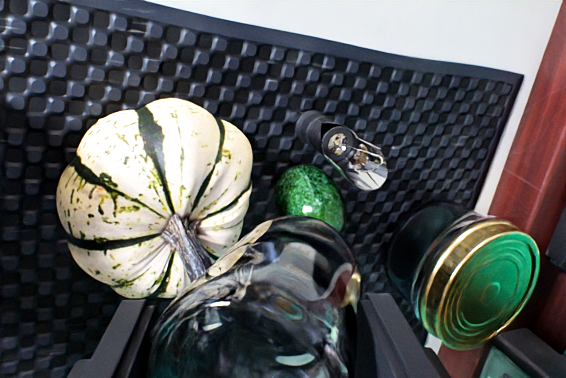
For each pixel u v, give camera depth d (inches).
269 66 12.08
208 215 10.02
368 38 13.10
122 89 10.81
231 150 10.02
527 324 19.22
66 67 10.16
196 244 9.46
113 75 10.61
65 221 9.47
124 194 9.10
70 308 12.37
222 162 9.79
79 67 10.27
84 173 9.24
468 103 15.43
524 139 16.79
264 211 13.73
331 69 12.85
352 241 15.66
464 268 13.38
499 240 13.61
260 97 12.30
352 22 12.71
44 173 10.80
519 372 17.67
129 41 10.48
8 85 9.84
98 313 12.76
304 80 12.64
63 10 9.73
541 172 16.22
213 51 11.34
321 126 12.76
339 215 11.97
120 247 9.42
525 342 18.30
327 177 12.45
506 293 14.89
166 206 9.40
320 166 13.94
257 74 12.02
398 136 14.71
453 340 14.61
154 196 9.23
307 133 11.98
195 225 9.83
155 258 9.83
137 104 11.08
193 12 10.81
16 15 9.43
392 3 12.99
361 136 14.12
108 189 9.09
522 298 15.46
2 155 10.30
